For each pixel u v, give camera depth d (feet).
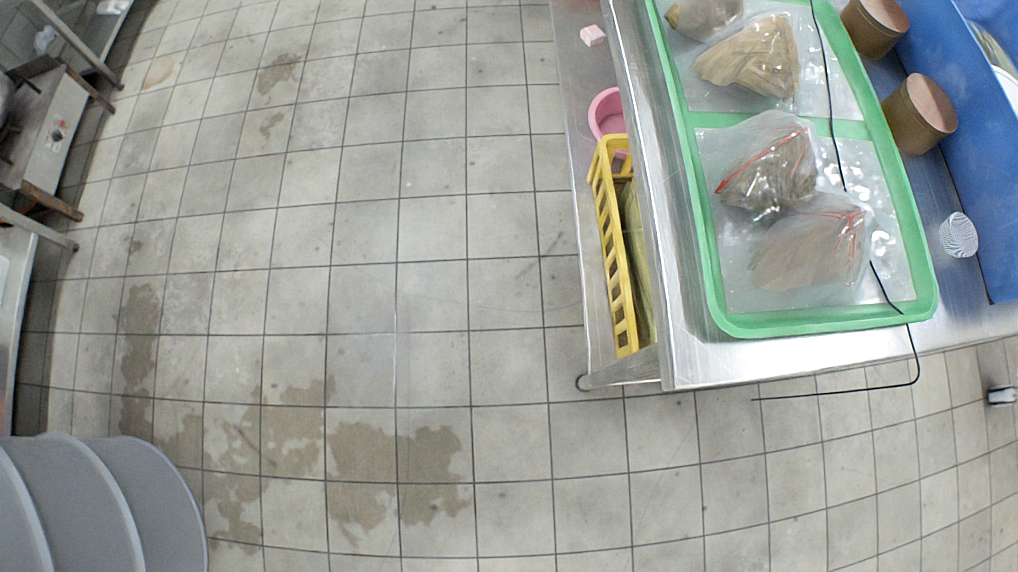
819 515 3.466
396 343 3.978
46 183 3.754
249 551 3.391
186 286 4.124
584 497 3.591
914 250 1.351
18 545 1.575
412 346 3.971
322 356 3.937
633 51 1.619
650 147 1.491
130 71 5.054
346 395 3.838
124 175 4.534
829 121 1.535
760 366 1.275
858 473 3.563
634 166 1.589
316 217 4.334
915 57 1.559
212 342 3.959
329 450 3.693
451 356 3.947
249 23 5.194
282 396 3.824
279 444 3.696
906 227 1.385
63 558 1.855
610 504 3.570
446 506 3.570
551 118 4.654
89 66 4.418
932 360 3.865
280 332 3.997
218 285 4.128
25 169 3.424
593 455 3.696
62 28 3.675
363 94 4.768
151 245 4.259
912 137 1.428
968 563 3.149
